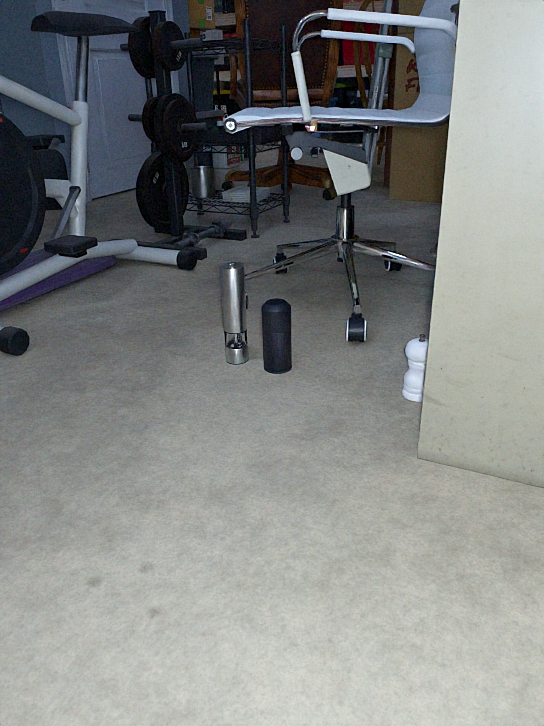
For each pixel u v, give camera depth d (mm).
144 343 1387
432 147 2755
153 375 1233
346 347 1335
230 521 816
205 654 625
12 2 2656
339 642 634
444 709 561
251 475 911
